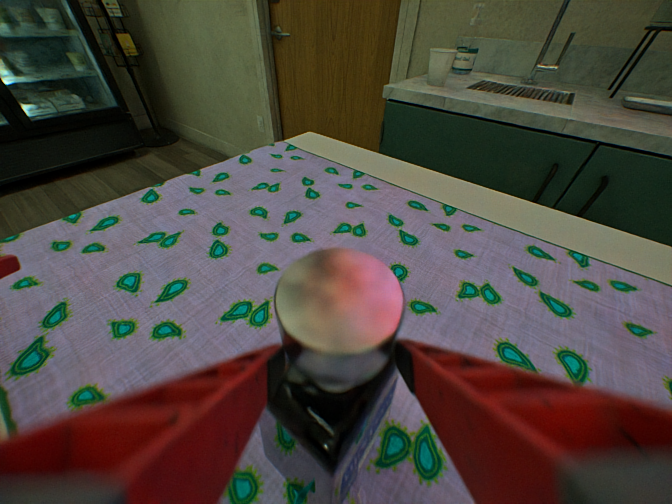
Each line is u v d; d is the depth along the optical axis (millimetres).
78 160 2068
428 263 342
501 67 938
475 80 834
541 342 262
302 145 636
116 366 229
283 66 1652
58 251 333
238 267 324
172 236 363
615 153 512
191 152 2532
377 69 1310
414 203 452
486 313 286
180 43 2054
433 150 726
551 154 573
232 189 465
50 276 302
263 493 172
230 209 418
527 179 625
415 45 1096
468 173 701
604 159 526
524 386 51
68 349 239
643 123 519
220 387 52
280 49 1600
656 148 476
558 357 251
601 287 321
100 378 222
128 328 257
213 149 2584
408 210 435
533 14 851
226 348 245
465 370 55
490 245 374
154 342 247
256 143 2123
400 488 177
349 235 379
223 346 247
